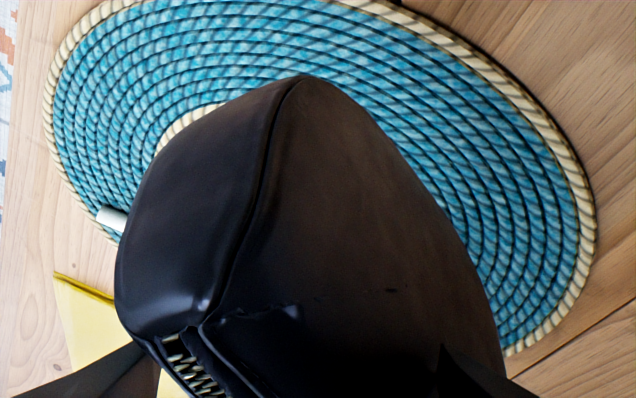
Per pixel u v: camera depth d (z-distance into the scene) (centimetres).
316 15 34.9
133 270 17.2
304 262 16.2
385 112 36.6
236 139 18.1
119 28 42.1
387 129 37.2
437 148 36.5
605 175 32.9
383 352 17.1
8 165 58.6
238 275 15.5
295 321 15.9
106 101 46.8
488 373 15.6
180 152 19.6
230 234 15.9
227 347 15.7
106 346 71.1
